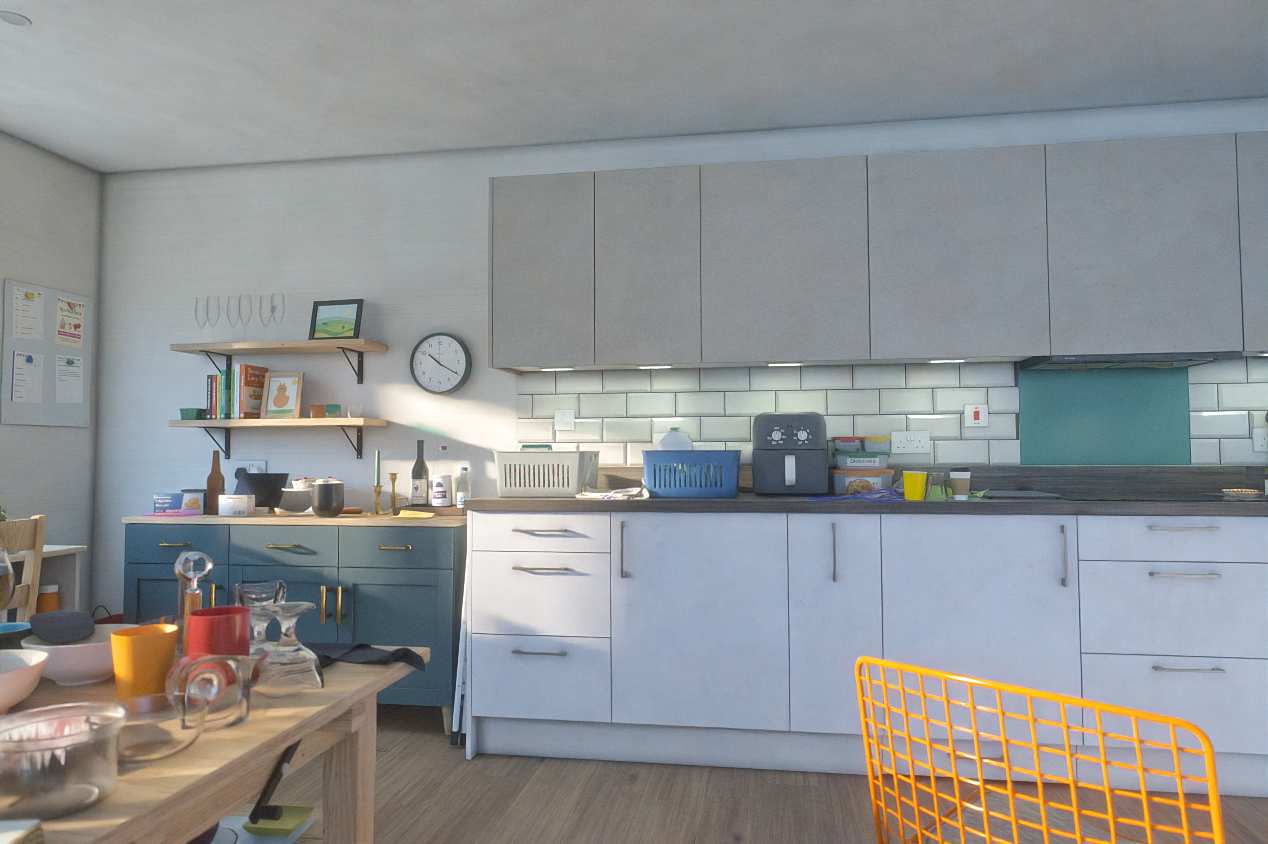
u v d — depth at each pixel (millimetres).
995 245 2939
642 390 3510
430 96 3136
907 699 2718
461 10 2528
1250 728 2554
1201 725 2576
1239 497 2801
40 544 2681
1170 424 3175
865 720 1199
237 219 3858
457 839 2340
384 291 3724
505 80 3004
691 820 2454
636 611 2874
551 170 3623
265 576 3302
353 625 3241
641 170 3158
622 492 2996
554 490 3045
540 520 2943
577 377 3555
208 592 3347
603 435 3531
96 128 3429
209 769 861
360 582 3236
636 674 2865
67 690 1152
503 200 3242
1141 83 3051
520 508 2933
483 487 3609
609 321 3152
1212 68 2933
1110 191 2886
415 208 3718
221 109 3246
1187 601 2598
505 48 2766
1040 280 2910
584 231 3183
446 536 3188
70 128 3428
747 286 3074
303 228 3802
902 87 3076
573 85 3047
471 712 2957
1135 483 3174
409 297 3703
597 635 2892
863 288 3006
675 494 2974
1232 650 2571
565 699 2901
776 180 3074
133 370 3910
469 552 2980
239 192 3862
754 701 2797
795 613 2788
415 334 3691
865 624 2750
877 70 2938
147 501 3868
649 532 2879
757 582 2812
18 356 3520
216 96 3127
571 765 2890
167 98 3143
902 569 2739
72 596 3213
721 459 2944
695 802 2580
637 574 2879
